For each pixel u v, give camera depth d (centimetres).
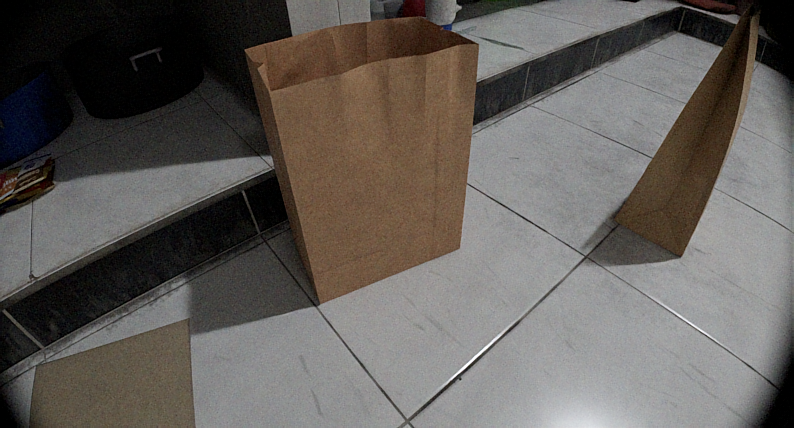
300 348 42.5
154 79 67.4
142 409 36.9
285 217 58.5
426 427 35.6
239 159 54.9
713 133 41.1
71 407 36.7
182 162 55.2
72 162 57.9
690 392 35.6
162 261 48.5
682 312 42.9
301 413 37.0
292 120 30.2
